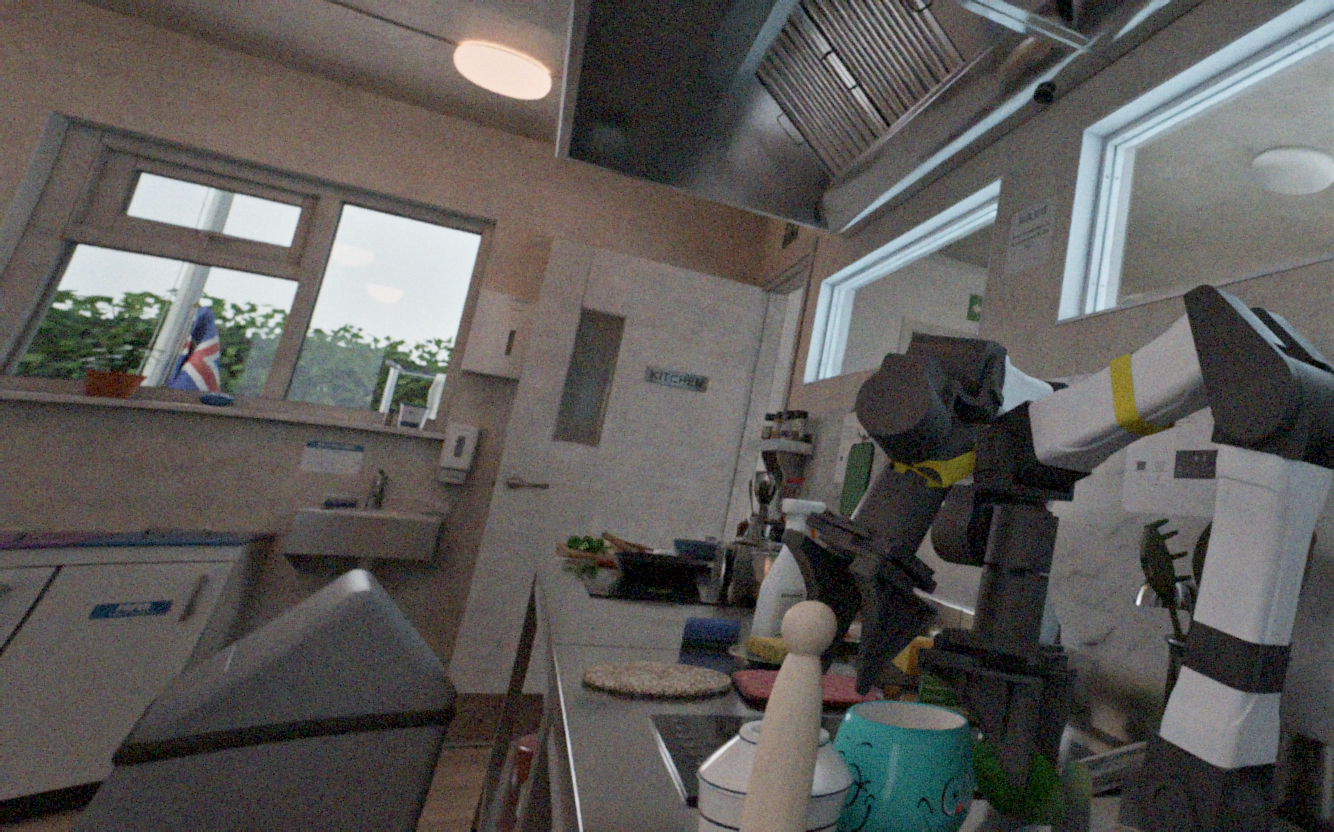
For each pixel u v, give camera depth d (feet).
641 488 13.190
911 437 2.139
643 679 4.036
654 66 9.562
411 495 12.496
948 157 7.621
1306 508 1.966
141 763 5.422
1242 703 1.893
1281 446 1.906
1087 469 2.538
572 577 7.452
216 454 11.691
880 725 2.420
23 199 11.452
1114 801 3.288
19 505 11.162
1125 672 4.225
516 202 13.354
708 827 2.066
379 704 5.906
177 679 6.137
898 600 2.284
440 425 12.968
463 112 12.829
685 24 8.907
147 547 10.420
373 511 12.038
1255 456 1.946
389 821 5.937
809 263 11.752
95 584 10.292
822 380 10.227
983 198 7.416
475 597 12.082
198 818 5.530
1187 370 2.136
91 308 24.177
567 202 13.676
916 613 2.351
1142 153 10.961
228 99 12.040
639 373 13.280
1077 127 5.995
